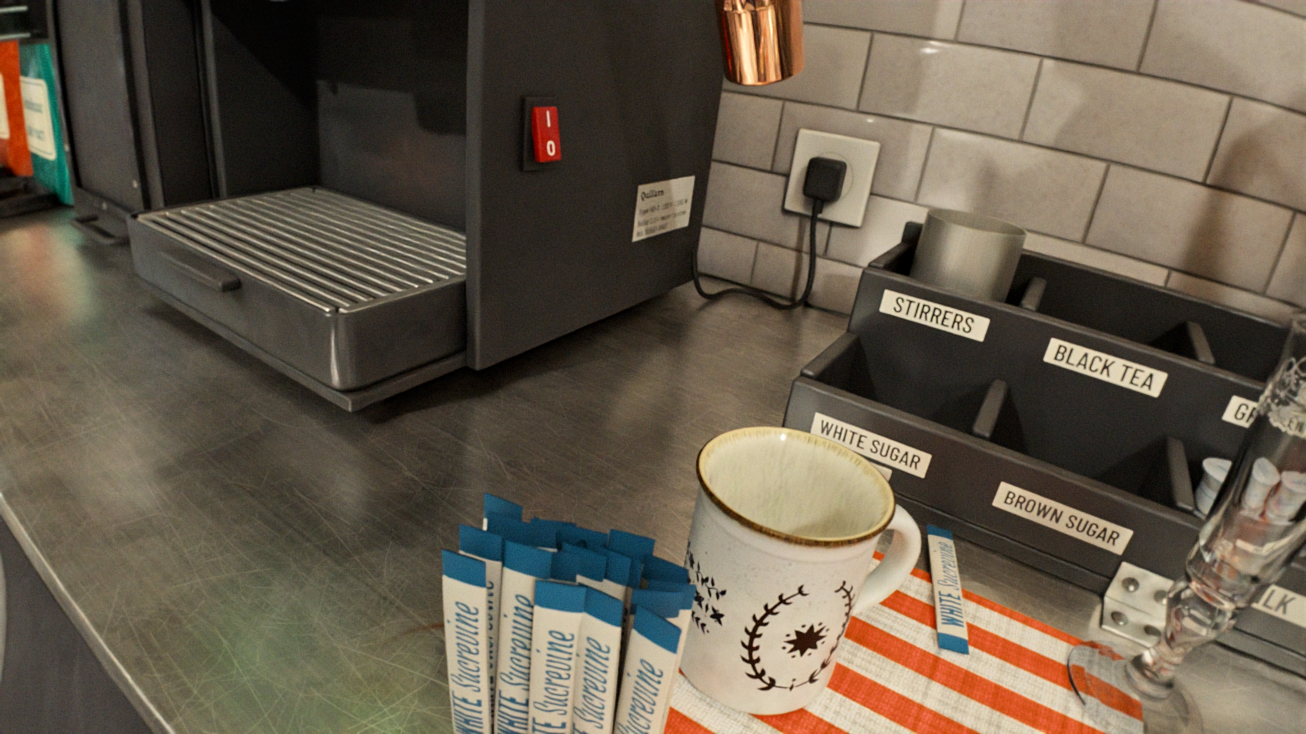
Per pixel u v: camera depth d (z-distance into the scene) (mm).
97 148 679
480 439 444
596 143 526
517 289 506
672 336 634
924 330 477
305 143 683
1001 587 364
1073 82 548
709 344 626
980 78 589
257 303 454
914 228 556
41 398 425
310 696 262
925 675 303
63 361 473
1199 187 521
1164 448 398
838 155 674
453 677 225
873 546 249
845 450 285
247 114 622
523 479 410
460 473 409
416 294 451
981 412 408
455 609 210
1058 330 427
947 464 392
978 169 615
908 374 493
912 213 662
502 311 500
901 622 332
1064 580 373
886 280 480
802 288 751
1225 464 382
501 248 477
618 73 519
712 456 276
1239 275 521
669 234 669
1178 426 402
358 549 342
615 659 199
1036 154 584
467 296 480
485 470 414
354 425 443
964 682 300
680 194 659
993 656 316
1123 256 573
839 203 689
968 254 467
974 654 316
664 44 556
